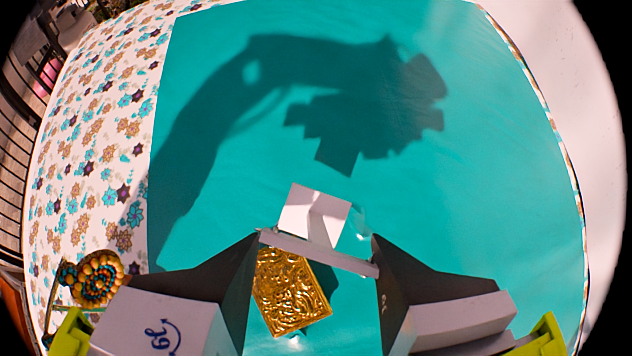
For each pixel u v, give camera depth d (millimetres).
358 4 390
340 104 319
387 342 88
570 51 216
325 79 333
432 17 383
